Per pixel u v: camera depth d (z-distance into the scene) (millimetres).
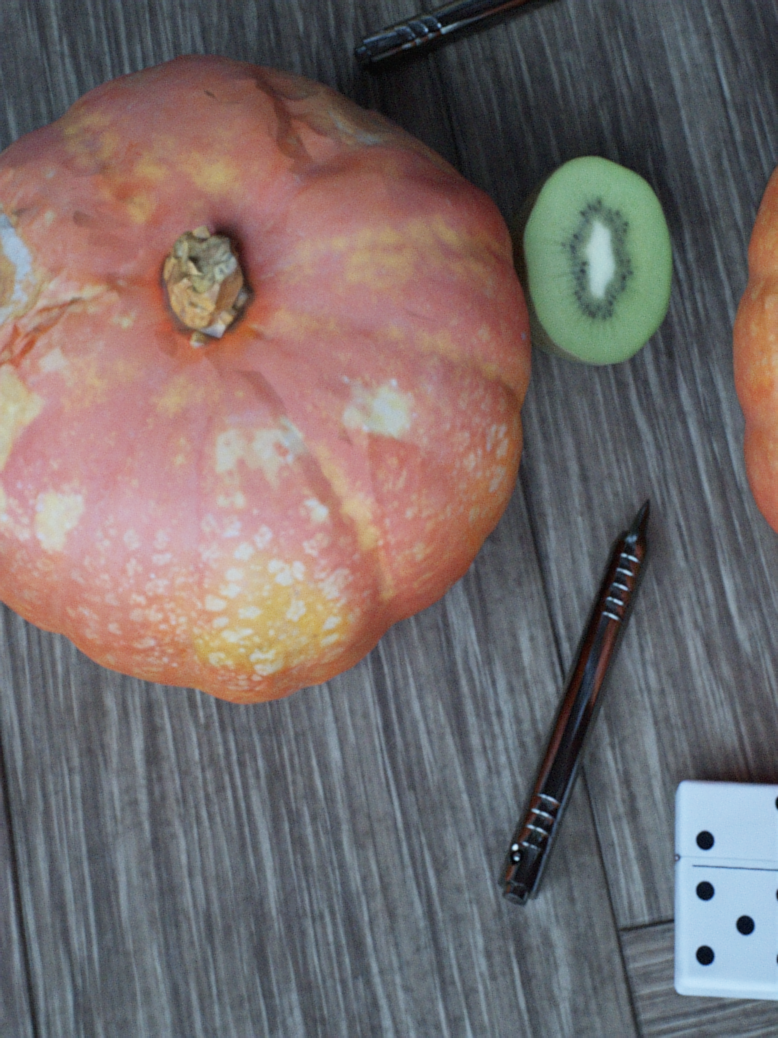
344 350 665
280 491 655
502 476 688
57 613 682
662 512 757
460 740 730
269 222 677
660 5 824
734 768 728
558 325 743
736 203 797
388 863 716
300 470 656
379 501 662
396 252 678
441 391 671
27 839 717
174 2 822
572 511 757
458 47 817
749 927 697
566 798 713
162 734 729
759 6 824
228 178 681
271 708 732
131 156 688
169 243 677
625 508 757
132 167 686
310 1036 697
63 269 672
